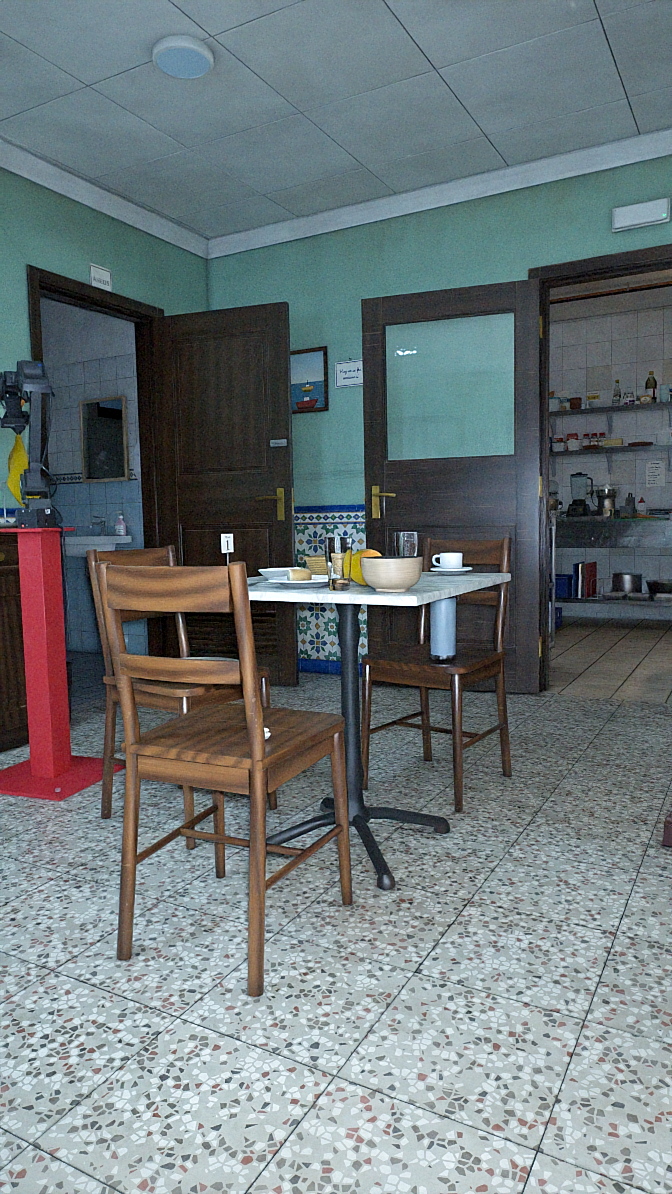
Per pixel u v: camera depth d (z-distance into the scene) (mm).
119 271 4156
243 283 4684
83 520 5498
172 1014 1448
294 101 3175
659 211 3525
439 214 4065
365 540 4439
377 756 2995
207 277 4802
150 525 4551
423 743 2914
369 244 4269
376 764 2897
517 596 3947
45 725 2767
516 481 3899
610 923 1736
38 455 2724
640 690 4016
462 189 3960
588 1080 1255
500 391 3991
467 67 2962
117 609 1575
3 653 3115
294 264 4505
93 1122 1190
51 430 5573
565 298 5973
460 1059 1311
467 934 1703
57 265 3797
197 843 2218
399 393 4260
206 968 1594
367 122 3356
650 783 2630
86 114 3241
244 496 4259
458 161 3742
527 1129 1158
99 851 2178
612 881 1934
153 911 1834
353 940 1689
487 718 3527
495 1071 1281
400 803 2495
